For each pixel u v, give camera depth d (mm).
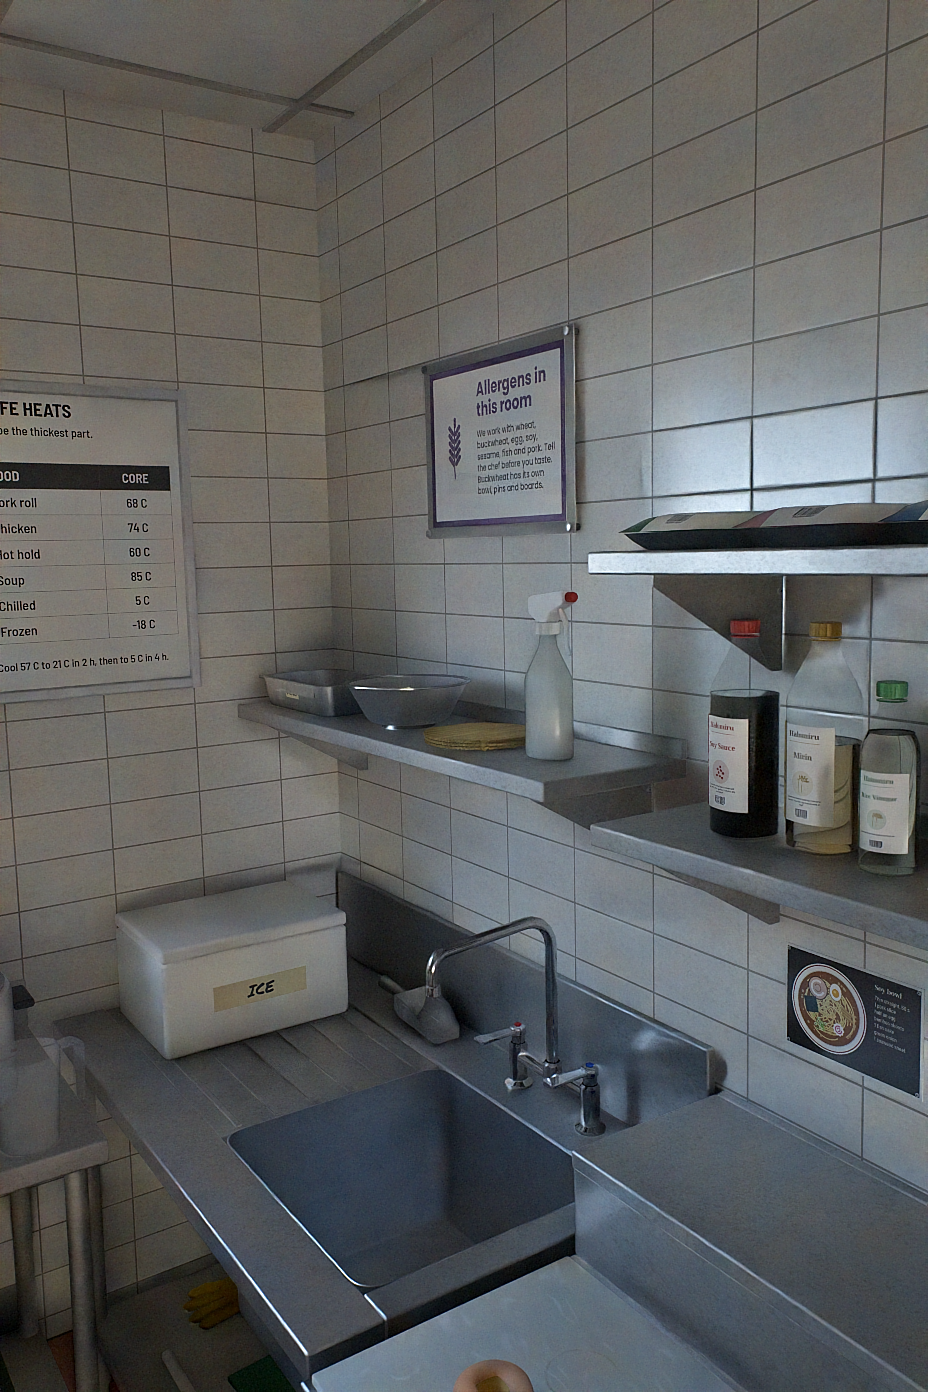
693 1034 1785
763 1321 1293
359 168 2412
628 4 1714
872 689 1454
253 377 2539
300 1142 1992
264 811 2647
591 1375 1340
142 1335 2404
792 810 1345
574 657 1950
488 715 2156
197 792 2552
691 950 1772
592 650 1908
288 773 2672
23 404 2275
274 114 2414
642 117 1708
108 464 2376
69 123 2282
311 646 2676
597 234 1812
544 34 1879
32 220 2259
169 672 2487
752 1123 1625
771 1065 1654
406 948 2489
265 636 2609
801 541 1226
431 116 2172
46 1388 2235
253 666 2600
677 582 1445
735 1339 1333
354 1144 2053
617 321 1790
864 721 1468
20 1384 2248
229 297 2493
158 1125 1946
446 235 2164
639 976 1880
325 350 2611
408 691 2018
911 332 1366
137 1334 2408
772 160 1516
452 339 2177
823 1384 1228
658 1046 1823
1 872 2335
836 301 1450
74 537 2351
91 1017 2409
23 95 2232
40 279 2277
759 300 1552
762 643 1542
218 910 2408
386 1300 1480
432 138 2175
